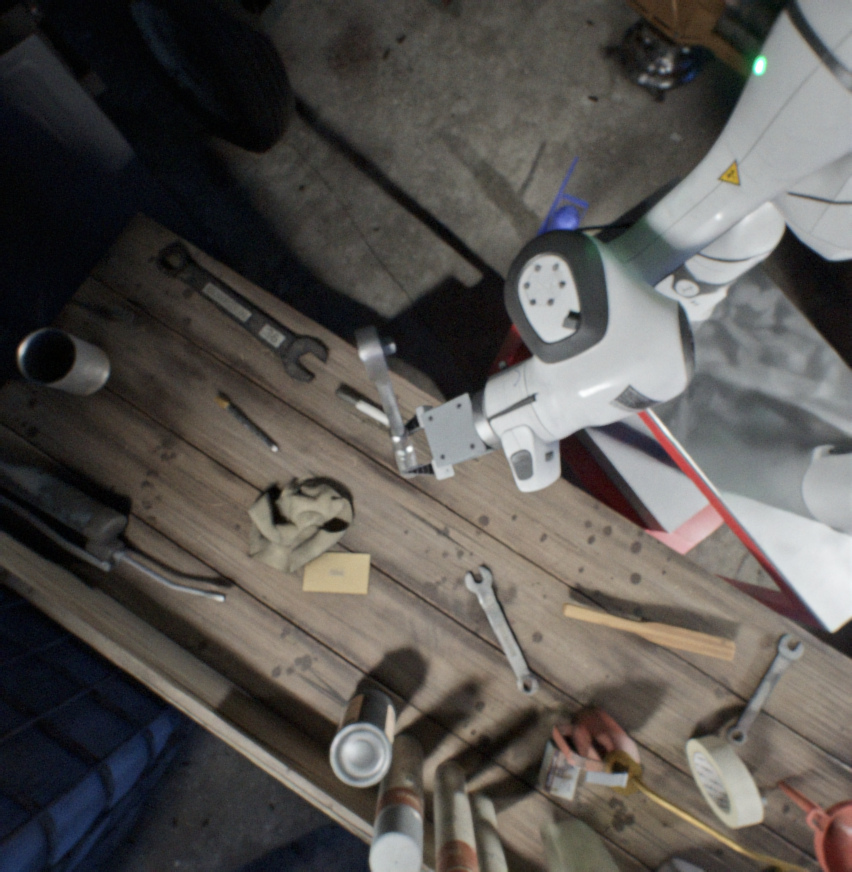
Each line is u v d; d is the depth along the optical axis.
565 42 1.829
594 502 0.762
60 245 1.209
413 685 0.729
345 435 0.776
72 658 1.344
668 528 1.287
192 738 1.527
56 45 0.988
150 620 0.741
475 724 0.722
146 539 0.757
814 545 0.810
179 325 0.800
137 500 0.765
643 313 0.329
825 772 0.712
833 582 0.803
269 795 1.505
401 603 0.744
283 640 0.737
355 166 1.768
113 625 0.686
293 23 1.842
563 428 0.396
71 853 0.940
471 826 0.591
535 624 0.740
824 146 0.276
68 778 1.023
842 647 1.555
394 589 0.746
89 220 1.207
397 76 1.813
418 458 0.771
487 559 0.752
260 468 0.770
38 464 0.772
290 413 0.781
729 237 0.634
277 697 0.727
